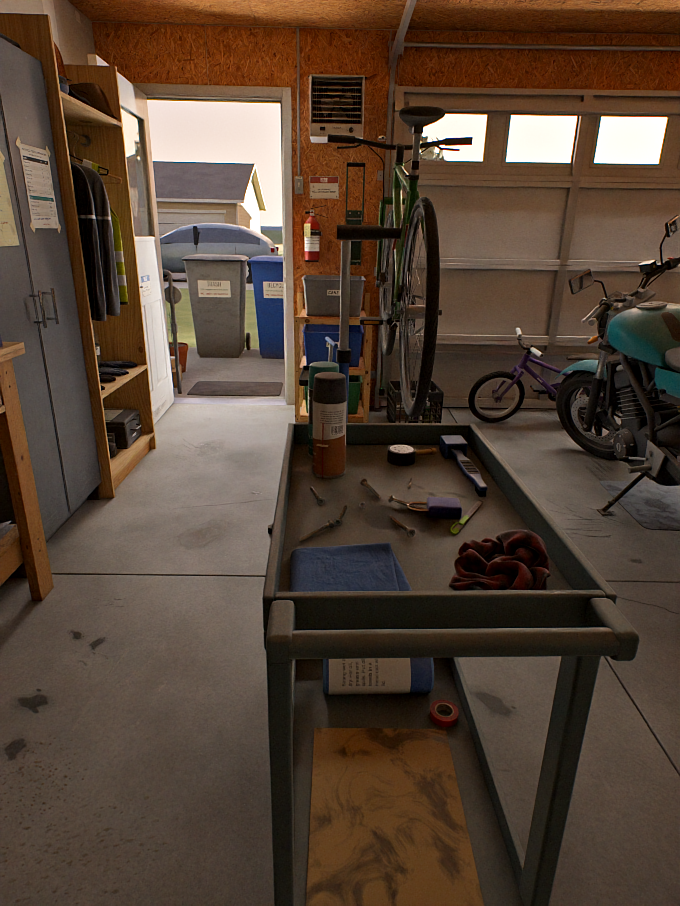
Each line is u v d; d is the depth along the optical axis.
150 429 3.465
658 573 2.306
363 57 3.680
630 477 3.231
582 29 3.585
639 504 2.892
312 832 1.089
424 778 1.201
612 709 1.636
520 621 0.708
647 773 1.444
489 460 1.172
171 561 2.321
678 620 2.024
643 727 1.579
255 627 1.942
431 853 1.057
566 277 4.149
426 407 3.892
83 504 2.788
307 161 3.886
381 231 2.102
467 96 3.751
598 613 0.672
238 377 5.293
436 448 1.316
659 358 2.472
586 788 1.401
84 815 1.314
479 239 4.056
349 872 1.023
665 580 2.260
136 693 1.658
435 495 1.077
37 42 2.197
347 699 1.404
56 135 2.305
